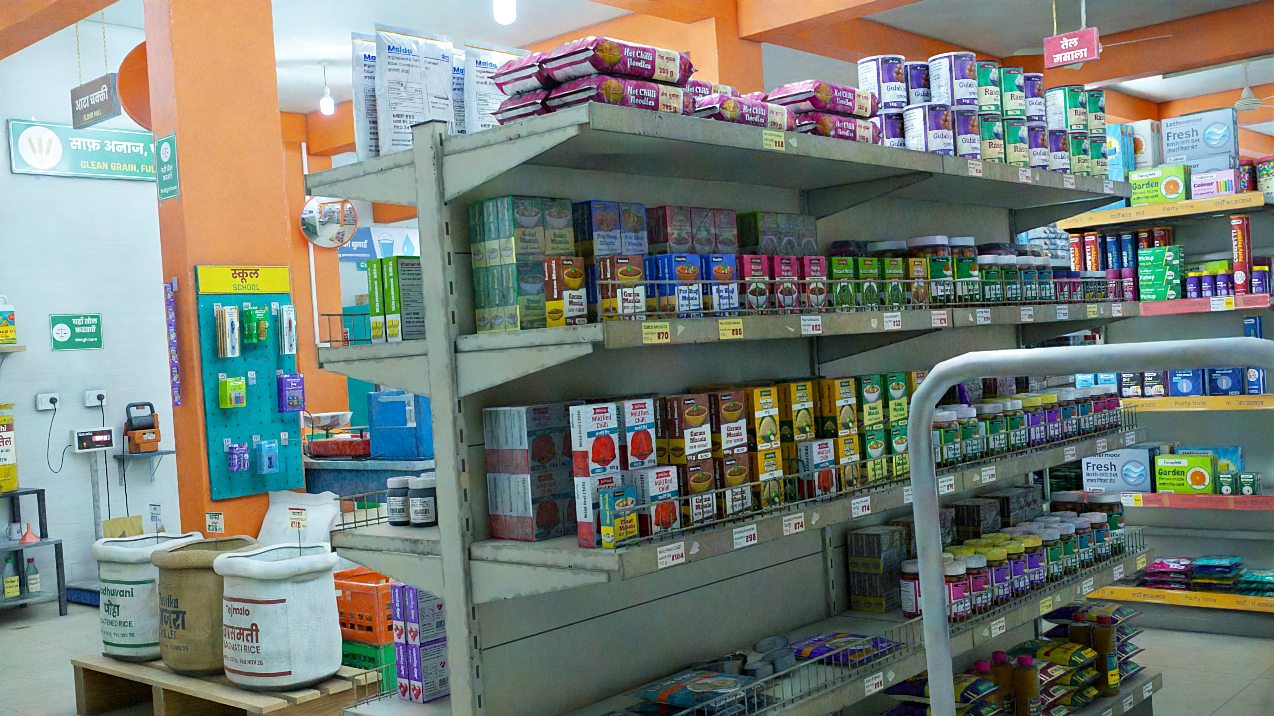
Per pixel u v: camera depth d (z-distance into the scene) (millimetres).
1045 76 9800
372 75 2429
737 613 2690
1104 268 5026
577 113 1909
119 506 7394
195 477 4824
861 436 2513
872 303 2545
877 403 2546
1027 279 3095
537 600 2259
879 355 3162
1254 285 4496
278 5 7316
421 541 2217
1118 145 4794
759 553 2756
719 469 2166
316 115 10300
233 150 4942
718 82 7282
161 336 7630
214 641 4139
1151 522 5110
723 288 2176
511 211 2078
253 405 4939
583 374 2370
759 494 2235
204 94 4859
